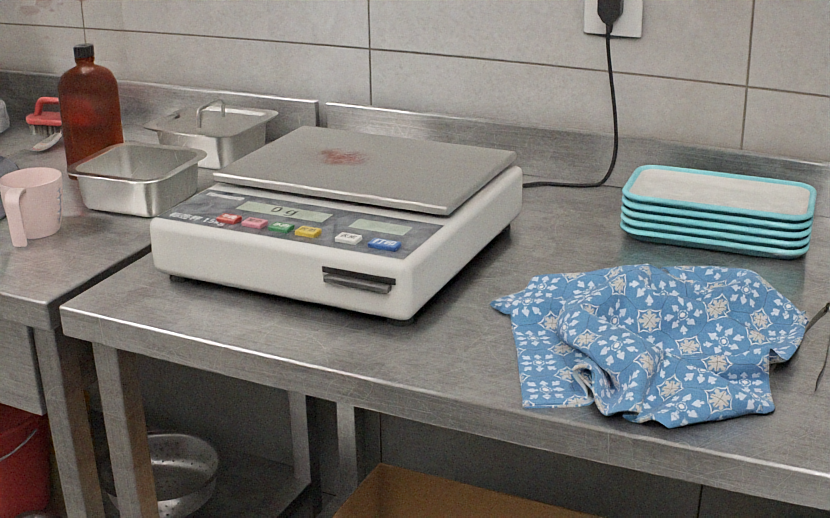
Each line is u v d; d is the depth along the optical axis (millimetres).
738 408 1028
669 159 1594
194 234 1291
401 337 1207
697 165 1578
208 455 2050
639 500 1867
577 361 1139
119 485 1407
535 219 1528
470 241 1338
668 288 1199
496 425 1079
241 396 2176
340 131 1570
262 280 1271
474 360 1156
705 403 1023
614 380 1066
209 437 2261
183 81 1950
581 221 1519
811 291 1298
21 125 2023
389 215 1312
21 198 1455
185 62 1933
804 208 1398
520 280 1341
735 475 986
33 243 1476
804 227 1352
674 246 1433
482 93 1712
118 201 1551
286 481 2078
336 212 1323
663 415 1018
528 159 1691
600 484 1889
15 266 1403
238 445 2232
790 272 1351
